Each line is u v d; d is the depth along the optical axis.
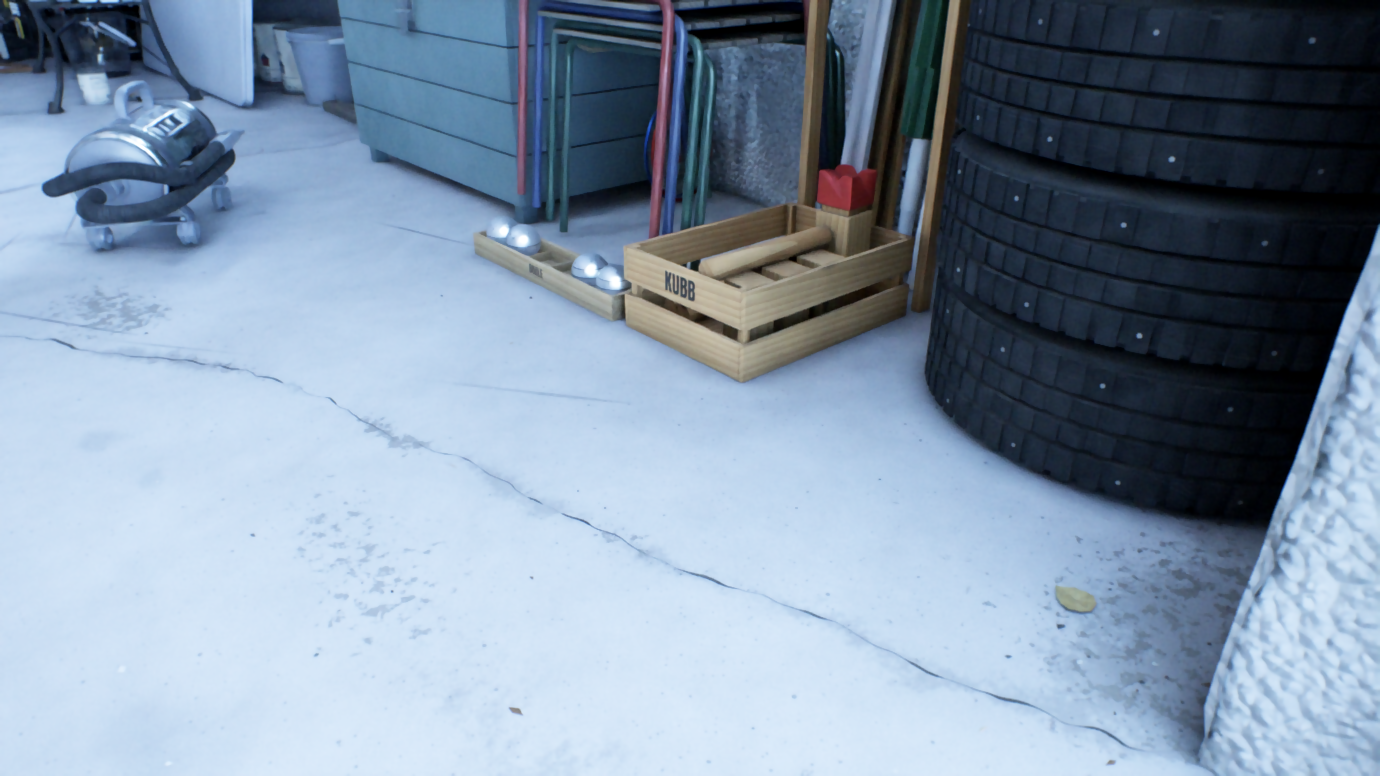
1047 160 1.099
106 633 0.928
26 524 1.095
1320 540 0.656
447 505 1.131
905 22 1.721
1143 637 0.923
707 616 0.951
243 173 2.605
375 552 1.047
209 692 0.857
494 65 2.014
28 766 0.782
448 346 1.551
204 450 1.247
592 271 1.702
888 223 1.913
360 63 2.551
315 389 1.410
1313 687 0.688
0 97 3.714
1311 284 0.943
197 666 0.887
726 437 1.278
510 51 1.963
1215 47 0.887
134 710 0.837
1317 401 0.637
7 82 4.053
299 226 2.155
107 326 1.628
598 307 1.665
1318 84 0.867
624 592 0.985
